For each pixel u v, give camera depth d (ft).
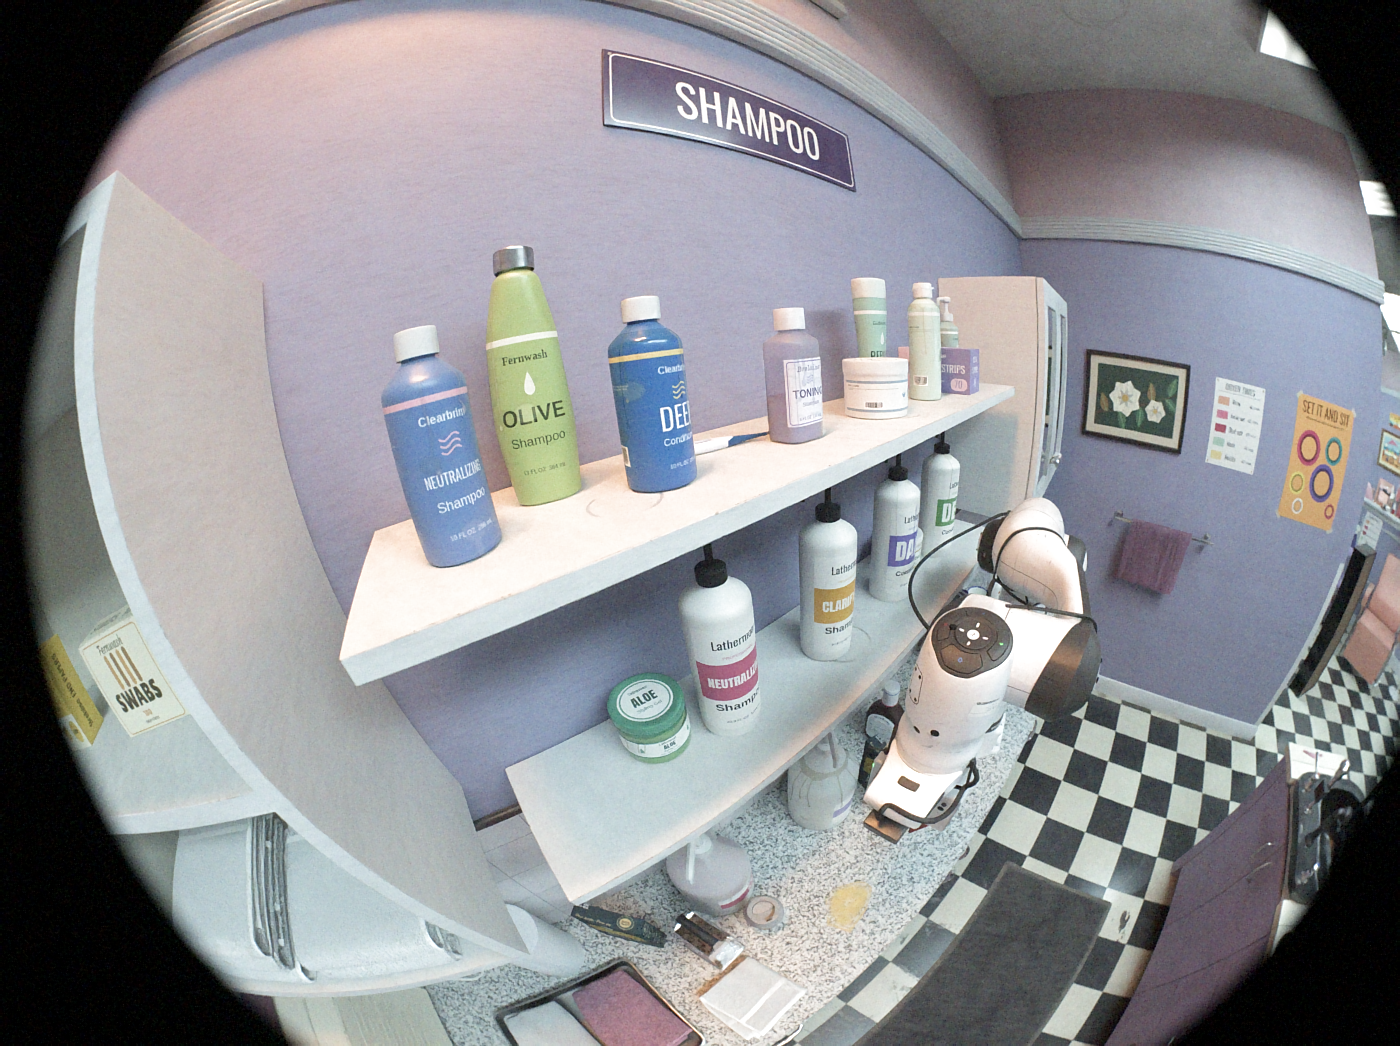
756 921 1.511
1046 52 2.294
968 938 2.304
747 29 1.228
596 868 0.964
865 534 2.812
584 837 1.085
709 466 1.238
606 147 1.155
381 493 0.968
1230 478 3.061
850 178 2.007
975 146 3.414
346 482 0.883
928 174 2.658
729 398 1.789
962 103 3.122
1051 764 4.401
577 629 1.518
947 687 0.852
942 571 2.551
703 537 0.894
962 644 0.886
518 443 0.974
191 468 0.271
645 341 0.932
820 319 2.074
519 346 0.913
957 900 2.912
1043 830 3.393
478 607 0.599
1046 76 2.836
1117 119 2.585
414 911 0.372
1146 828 2.423
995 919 2.413
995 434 2.970
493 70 0.775
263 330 0.585
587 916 1.385
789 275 1.869
